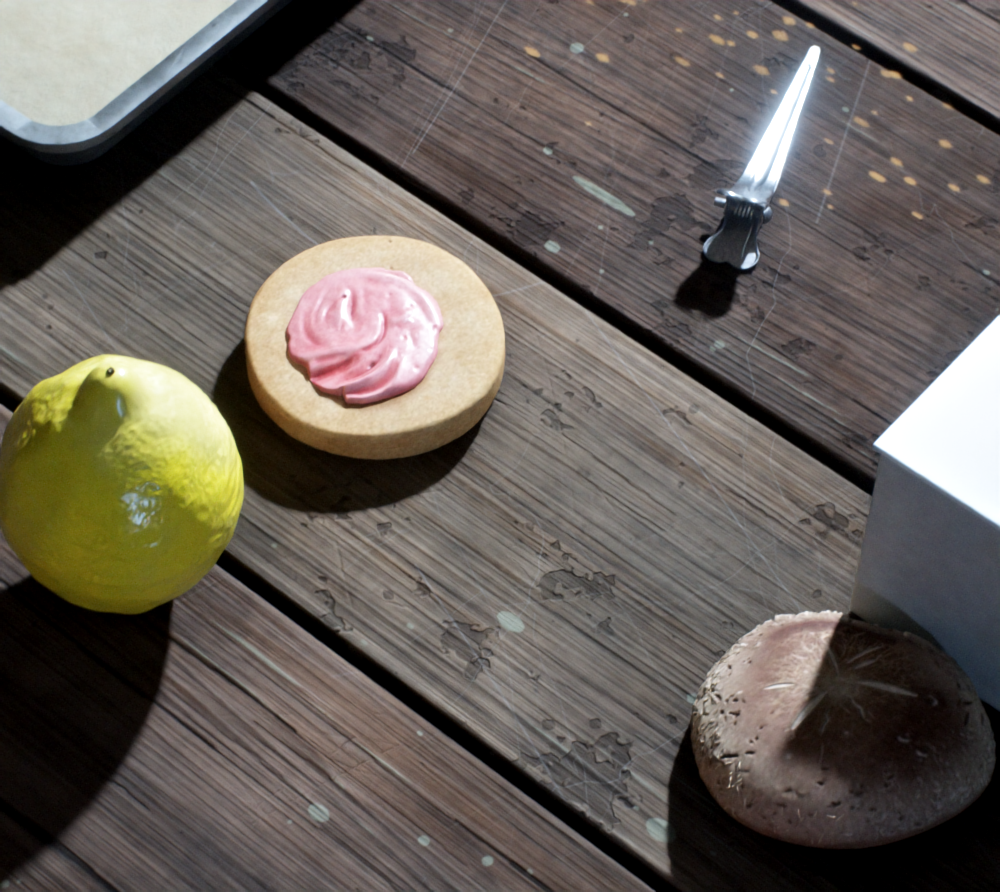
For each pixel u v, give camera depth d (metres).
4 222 0.885
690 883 0.756
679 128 0.911
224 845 0.761
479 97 0.918
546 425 0.843
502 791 0.771
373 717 0.784
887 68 0.935
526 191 0.895
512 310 0.868
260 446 0.837
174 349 0.857
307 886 0.754
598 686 0.791
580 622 0.803
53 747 0.777
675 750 0.780
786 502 0.828
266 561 0.814
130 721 0.782
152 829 0.763
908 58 0.930
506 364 0.856
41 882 0.753
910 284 0.876
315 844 0.761
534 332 0.863
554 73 0.925
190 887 0.753
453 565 0.814
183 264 0.876
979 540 0.740
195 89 0.918
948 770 0.743
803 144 0.908
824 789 0.739
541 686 0.791
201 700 0.786
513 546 0.818
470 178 0.898
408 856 0.759
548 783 0.773
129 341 0.859
